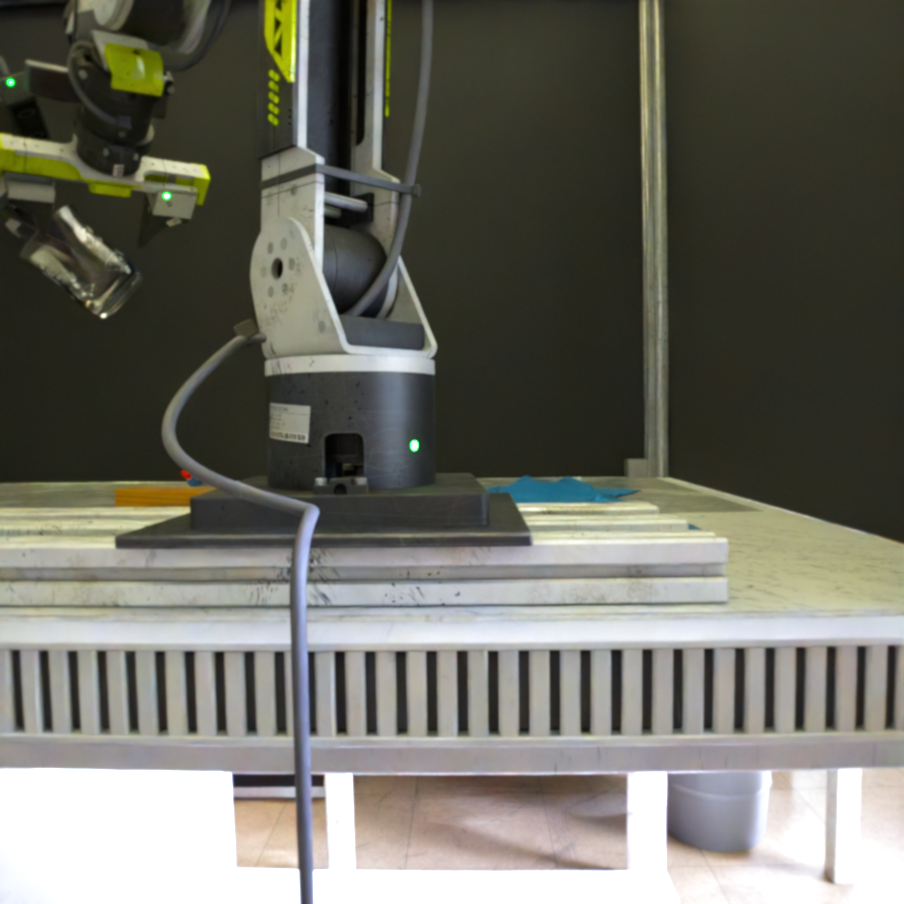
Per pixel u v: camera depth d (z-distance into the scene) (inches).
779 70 26.10
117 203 43.52
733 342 31.48
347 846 54.99
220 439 43.92
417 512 13.75
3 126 28.84
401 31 42.68
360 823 64.59
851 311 21.55
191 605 13.55
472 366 43.35
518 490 28.75
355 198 17.22
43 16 43.19
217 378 43.78
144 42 24.81
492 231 43.01
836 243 22.35
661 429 42.07
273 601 13.48
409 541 12.79
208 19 42.95
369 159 17.06
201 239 43.47
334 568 13.64
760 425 28.65
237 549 13.46
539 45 42.51
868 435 20.73
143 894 23.09
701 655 11.66
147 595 13.54
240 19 42.90
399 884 41.14
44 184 26.00
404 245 43.18
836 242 22.35
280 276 16.19
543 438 43.41
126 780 30.29
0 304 43.95
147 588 13.54
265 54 16.04
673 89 39.75
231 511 13.62
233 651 11.85
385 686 11.81
